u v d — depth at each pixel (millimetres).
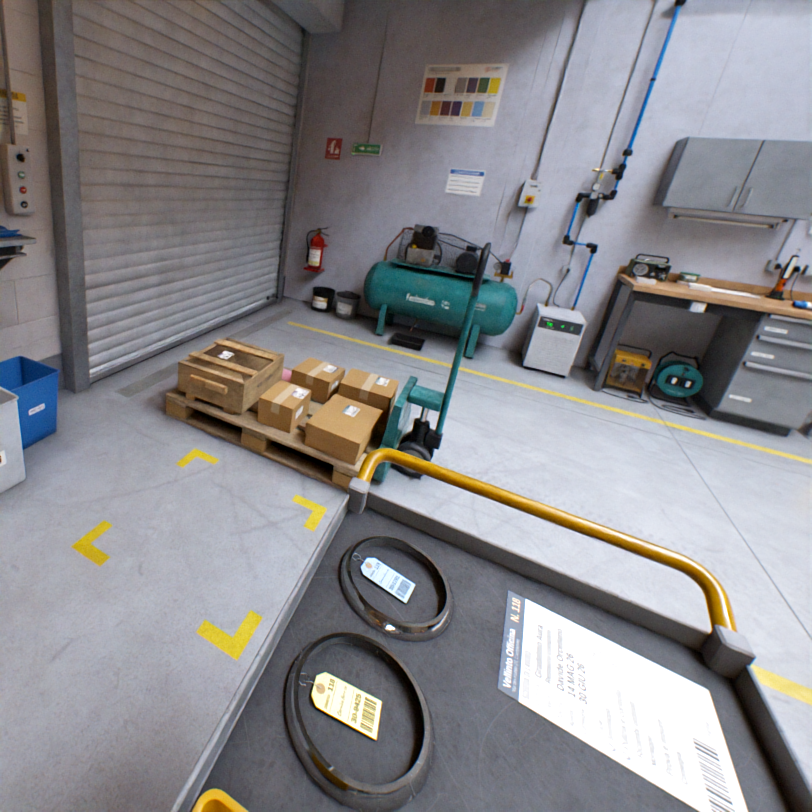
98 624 1365
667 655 531
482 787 394
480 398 3162
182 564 1601
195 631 1375
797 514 2245
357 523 685
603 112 3476
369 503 719
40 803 977
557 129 3641
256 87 3644
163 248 3113
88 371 2705
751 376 3028
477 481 703
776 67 2992
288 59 3999
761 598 1718
